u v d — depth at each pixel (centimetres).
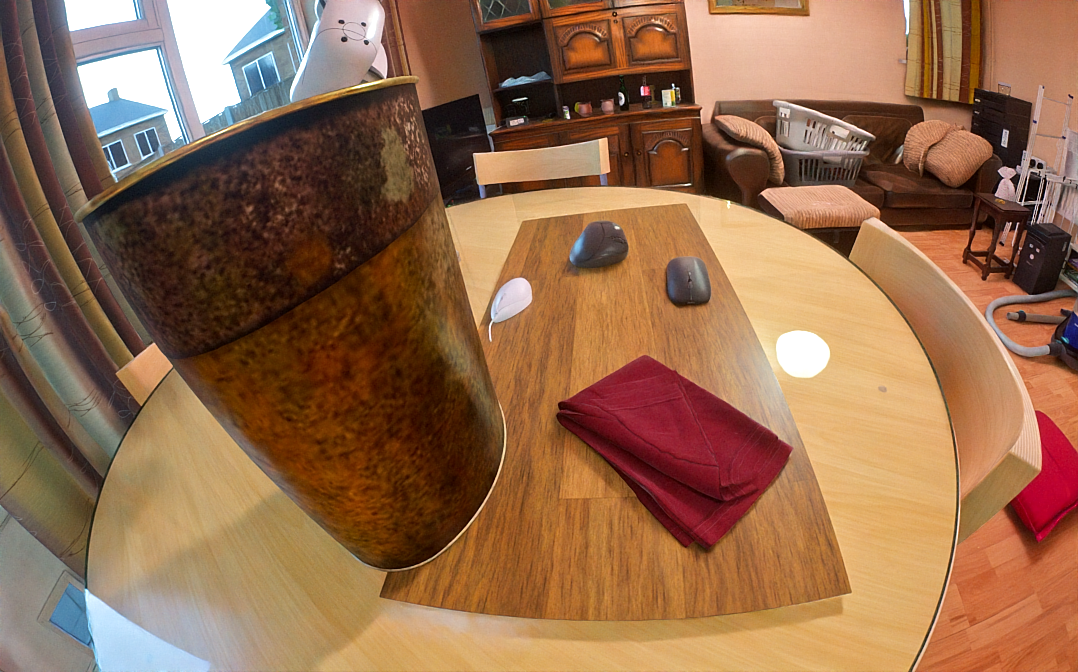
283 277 15.9
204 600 26.2
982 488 20.5
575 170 140.9
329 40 34.5
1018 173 157.1
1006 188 126.6
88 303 65.8
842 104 226.3
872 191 190.0
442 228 27.0
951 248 174.9
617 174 253.9
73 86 55.3
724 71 245.9
